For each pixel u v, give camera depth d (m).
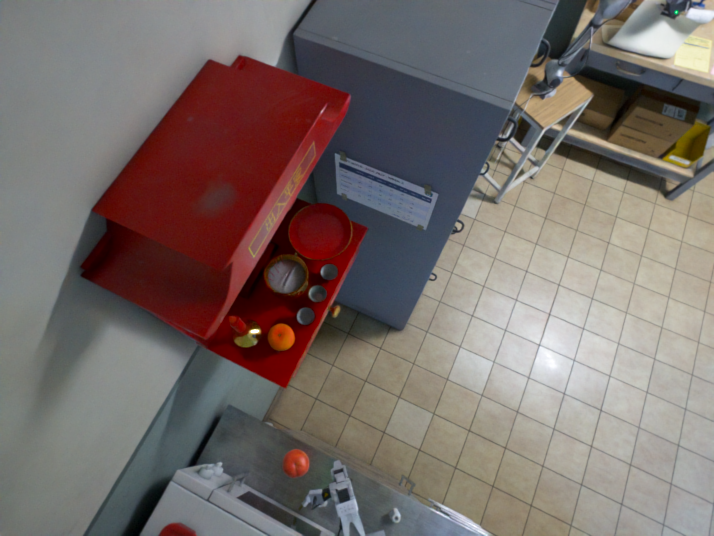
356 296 2.257
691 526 2.117
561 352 2.420
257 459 1.401
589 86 2.623
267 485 1.373
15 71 0.424
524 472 2.206
